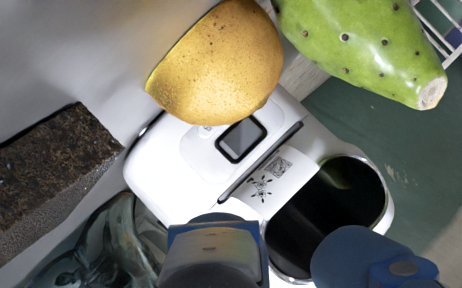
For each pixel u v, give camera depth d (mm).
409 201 1137
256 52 424
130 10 332
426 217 1136
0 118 312
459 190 1197
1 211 317
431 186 1173
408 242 1096
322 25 461
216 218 234
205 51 418
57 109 356
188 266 179
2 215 316
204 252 187
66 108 364
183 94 425
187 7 389
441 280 1088
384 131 1187
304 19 464
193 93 424
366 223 504
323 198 503
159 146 506
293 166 499
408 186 1151
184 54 419
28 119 337
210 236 203
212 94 424
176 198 510
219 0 422
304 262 494
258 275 181
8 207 320
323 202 502
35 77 308
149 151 507
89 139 357
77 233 609
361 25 457
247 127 511
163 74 424
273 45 433
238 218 236
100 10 307
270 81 436
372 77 465
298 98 1077
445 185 1188
